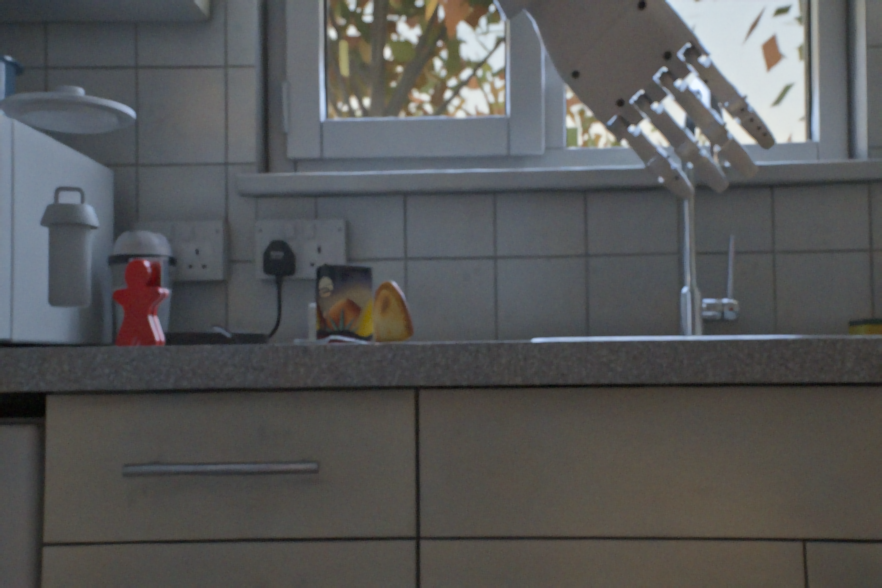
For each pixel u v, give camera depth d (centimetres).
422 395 102.5
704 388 101.4
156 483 103.2
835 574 99.9
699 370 97.6
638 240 160.5
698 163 67.4
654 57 63.7
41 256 131.7
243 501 102.7
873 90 160.2
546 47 64.0
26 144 128.2
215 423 103.3
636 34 62.8
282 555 102.3
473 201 162.0
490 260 161.3
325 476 102.5
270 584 102.1
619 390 101.7
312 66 169.7
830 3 168.8
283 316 162.2
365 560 101.9
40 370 100.3
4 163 122.6
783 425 100.9
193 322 162.8
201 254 159.6
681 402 101.4
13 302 124.1
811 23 171.4
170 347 99.9
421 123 168.4
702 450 101.1
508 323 160.6
